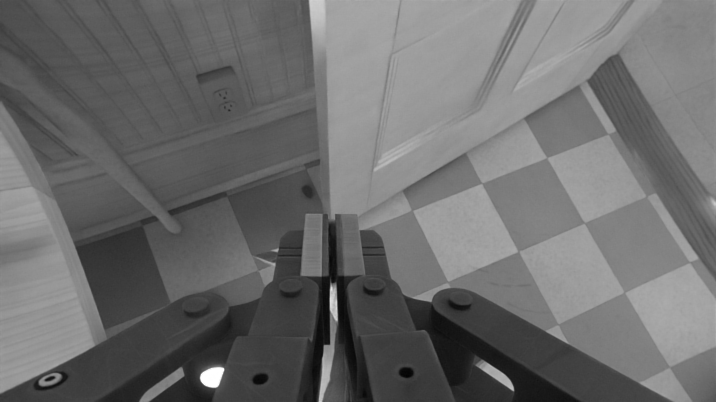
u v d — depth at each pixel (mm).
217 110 884
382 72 660
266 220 1153
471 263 1184
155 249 1103
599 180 1292
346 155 823
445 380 66
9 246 340
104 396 67
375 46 597
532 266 1201
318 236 115
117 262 1085
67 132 693
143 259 1093
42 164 869
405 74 727
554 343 82
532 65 1026
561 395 73
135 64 745
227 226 1137
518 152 1286
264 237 1141
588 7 951
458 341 87
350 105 685
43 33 674
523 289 1181
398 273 1155
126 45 713
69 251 355
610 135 1335
